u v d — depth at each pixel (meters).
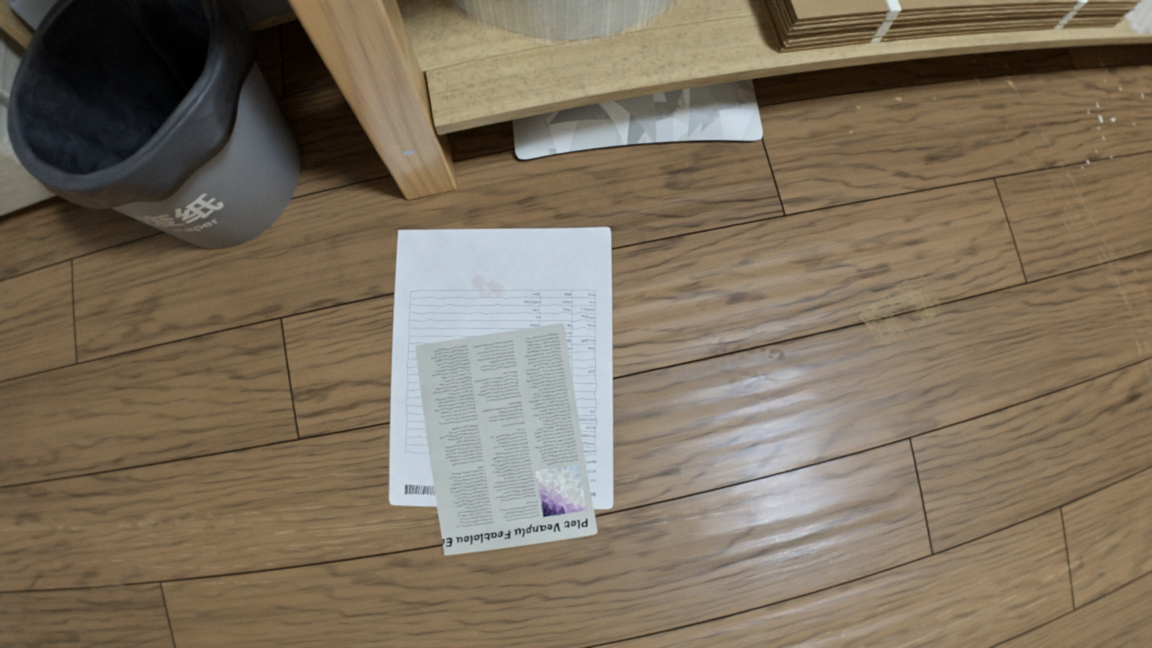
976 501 0.741
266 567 0.733
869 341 0.777
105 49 0.638
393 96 0.588
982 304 0.784
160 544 0.736
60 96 0.597
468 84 0.663
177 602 0.724
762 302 0.786
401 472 0.753
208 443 0.759
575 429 0.760
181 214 0.658
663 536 0.740
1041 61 0.848
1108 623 0.705
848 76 0.839
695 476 0.751
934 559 0.729
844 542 0.735
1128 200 0.809
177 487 0.749
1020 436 0.754
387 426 0.763
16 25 0.608
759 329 0.780
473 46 0.671
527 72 0.665
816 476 0.750
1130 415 0.755
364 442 0.760
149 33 0.638
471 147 0.822
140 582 0.727
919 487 0.746
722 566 0.733
